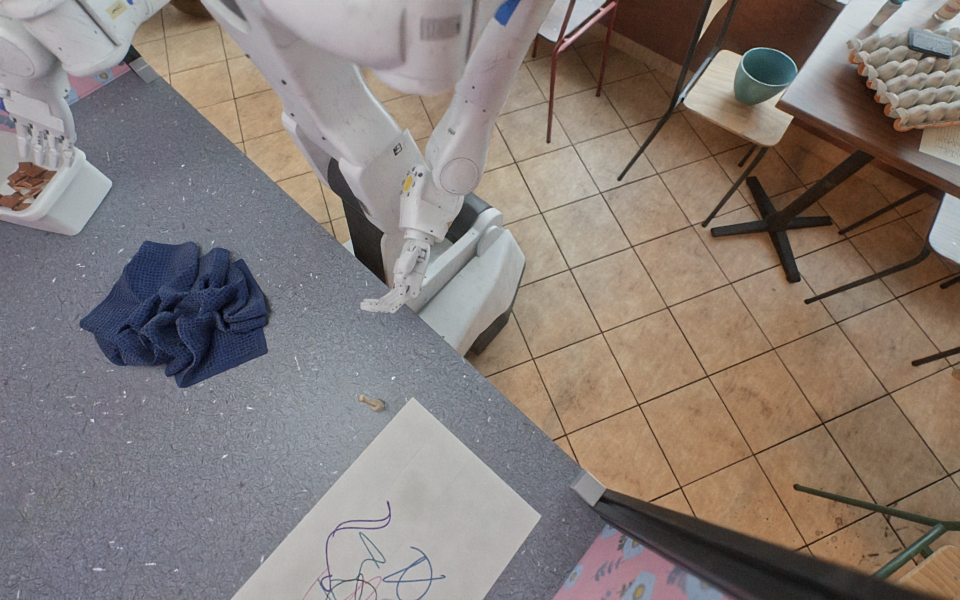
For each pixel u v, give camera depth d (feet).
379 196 2.300
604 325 5.225
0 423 2.302
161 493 2.165
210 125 3.108
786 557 0.823
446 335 3.899
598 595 1.634
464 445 2.246
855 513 4.420
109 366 2.420
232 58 7.063
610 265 5.541
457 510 2.128
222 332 2.484
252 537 2.088
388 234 2.863
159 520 2.118
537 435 2.265
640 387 4.931
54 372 2.409
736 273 5.489
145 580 2.021
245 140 6.383
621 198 5.943
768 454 4.644
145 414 2.317
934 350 5.084
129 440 2.265
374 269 3.272
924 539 3.084
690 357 5.065
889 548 4.297
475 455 2.227
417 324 2.508
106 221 2.794
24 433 2.282
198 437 2.269
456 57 1.176
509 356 5.081
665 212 5.851
